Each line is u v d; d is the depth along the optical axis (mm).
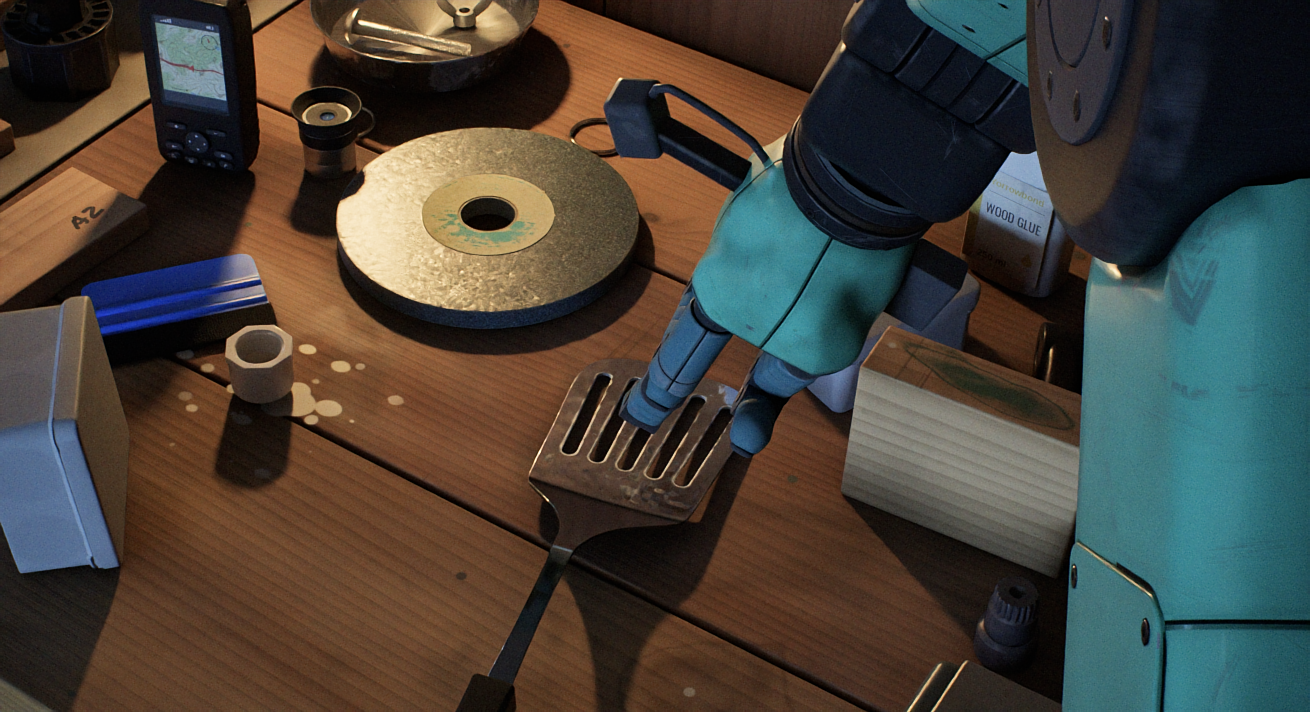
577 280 1109
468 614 939
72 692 893
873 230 662
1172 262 285
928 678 781
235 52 1124
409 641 925
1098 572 320
